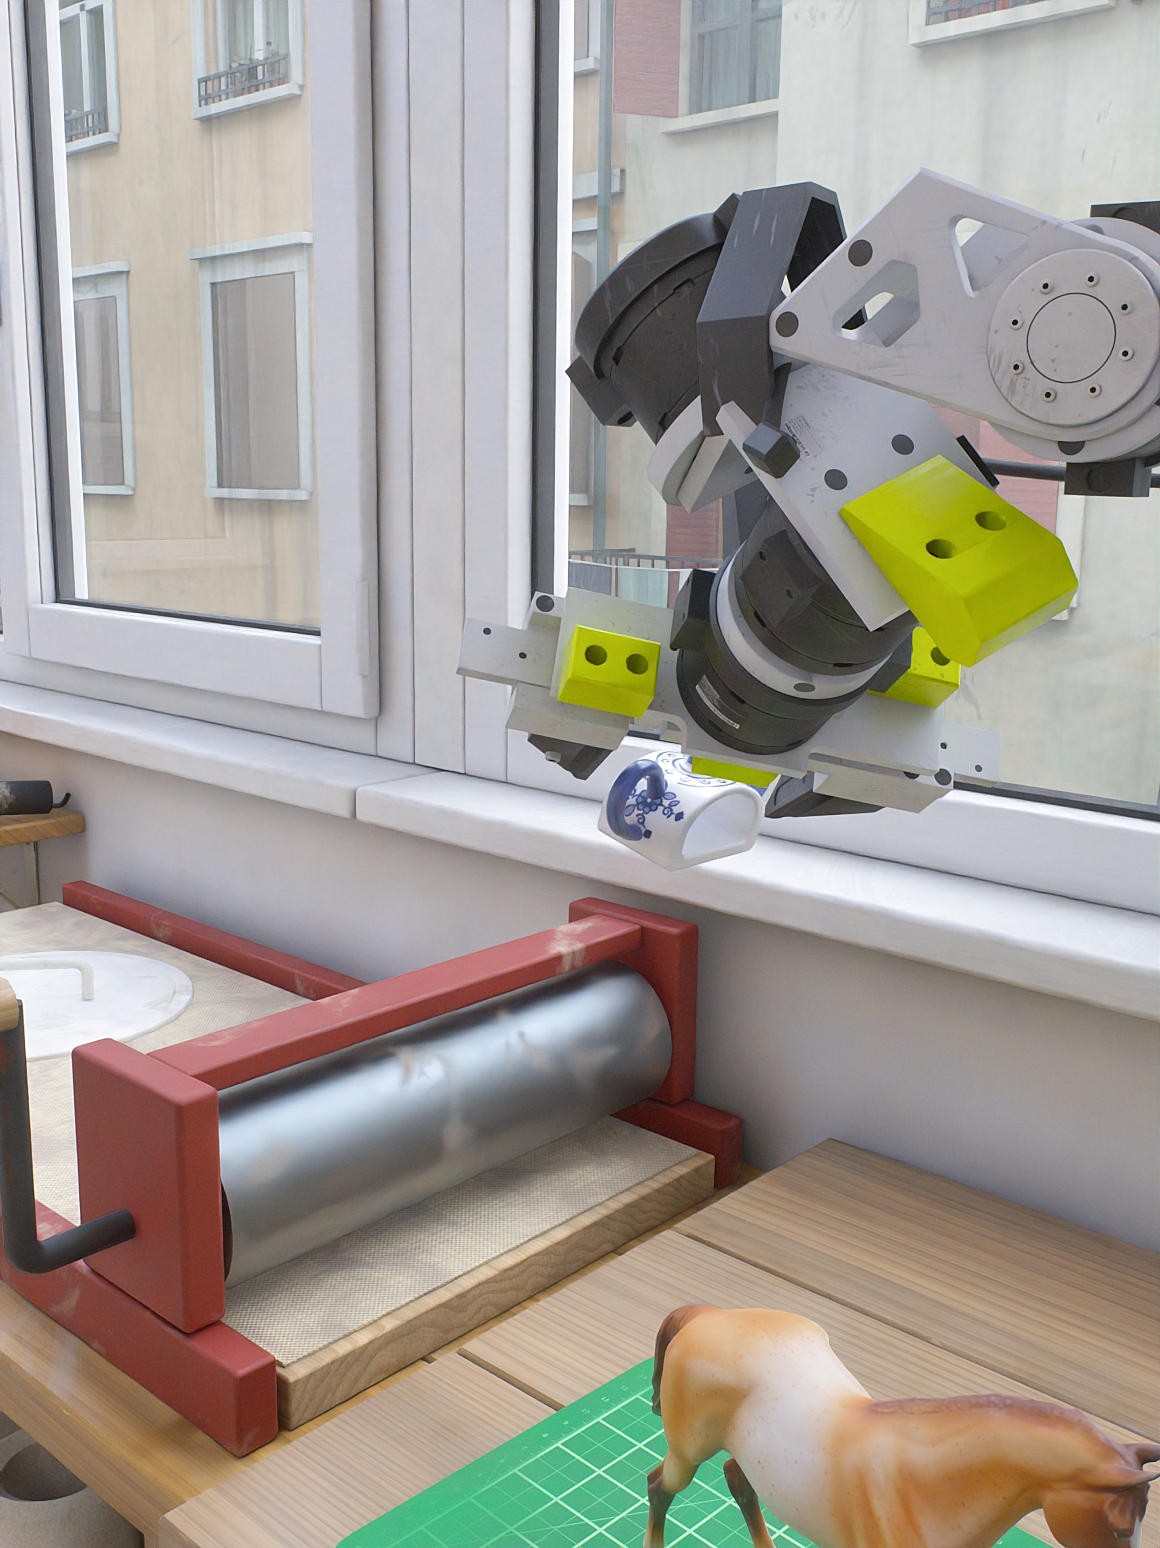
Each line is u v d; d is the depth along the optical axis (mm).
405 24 1190
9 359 1635
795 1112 1002
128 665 1554
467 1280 814
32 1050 1111
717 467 429
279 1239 760
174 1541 601
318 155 1247
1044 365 363
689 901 989
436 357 1216
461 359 1198
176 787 1463
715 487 444
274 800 1355
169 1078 726
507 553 1194
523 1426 670
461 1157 851
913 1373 714
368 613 1284
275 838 1362
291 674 1368
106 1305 775
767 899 944
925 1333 747
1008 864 932
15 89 1593
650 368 434
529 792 1197
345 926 1309
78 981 1271
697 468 435
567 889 1119
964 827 950
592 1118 949
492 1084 868
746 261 414
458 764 1264
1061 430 366
